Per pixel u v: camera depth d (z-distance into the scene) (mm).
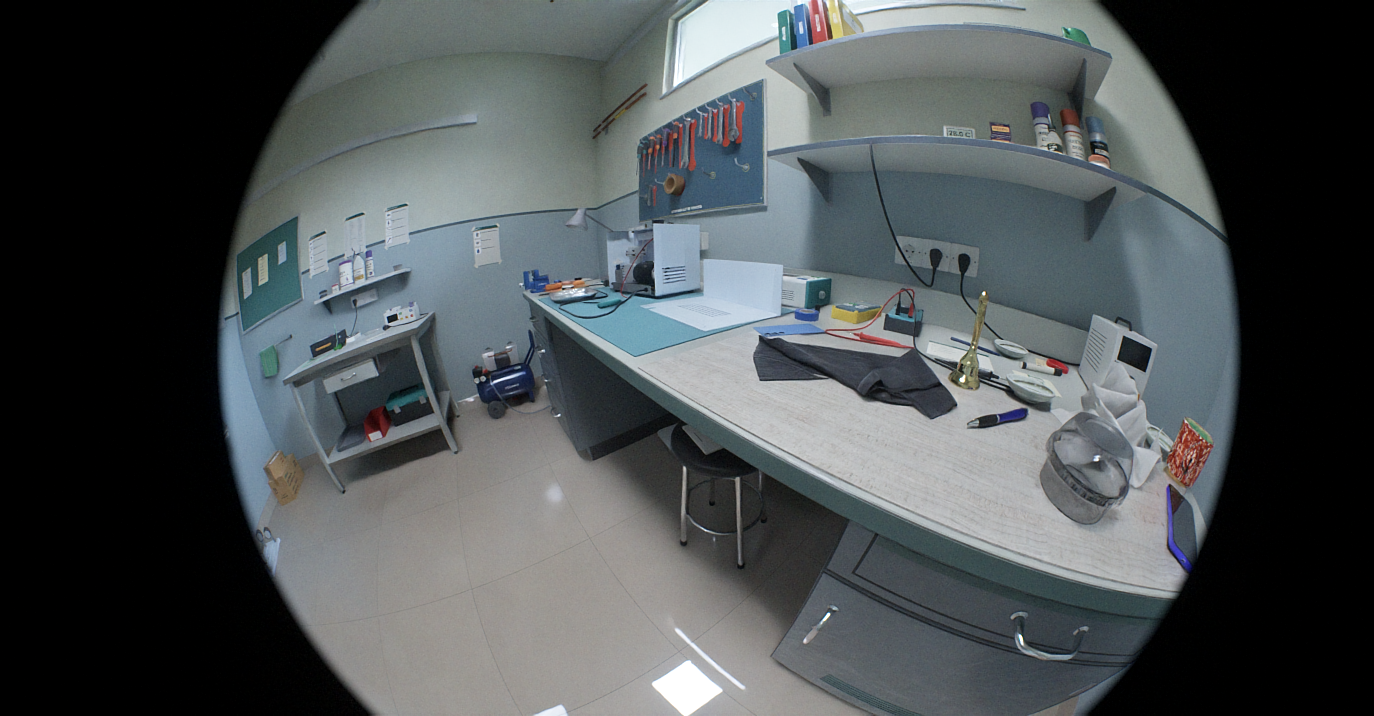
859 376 380
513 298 1870
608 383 1403
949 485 187
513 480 1190
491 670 305
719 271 882
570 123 1698
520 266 1845
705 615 708
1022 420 251
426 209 1142
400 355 1233
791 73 634
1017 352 439
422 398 1170
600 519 1071
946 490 182
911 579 199
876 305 753
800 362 439
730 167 1082
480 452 1332
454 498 954
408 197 993
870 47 419
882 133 652
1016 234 481
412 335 973
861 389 336
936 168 554
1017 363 437
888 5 380
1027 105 293
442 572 564
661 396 377
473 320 1664
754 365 434
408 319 1136
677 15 982
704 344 531
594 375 1336
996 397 312
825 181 818
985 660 114
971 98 410
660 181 1429
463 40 588
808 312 734
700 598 771
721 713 370
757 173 1003
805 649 373
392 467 946
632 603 725
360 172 570
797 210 955
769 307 755
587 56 1455
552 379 1309
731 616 706
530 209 1759
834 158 664
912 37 321
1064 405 264
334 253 600
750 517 1136
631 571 852
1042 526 113
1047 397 247
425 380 1071
